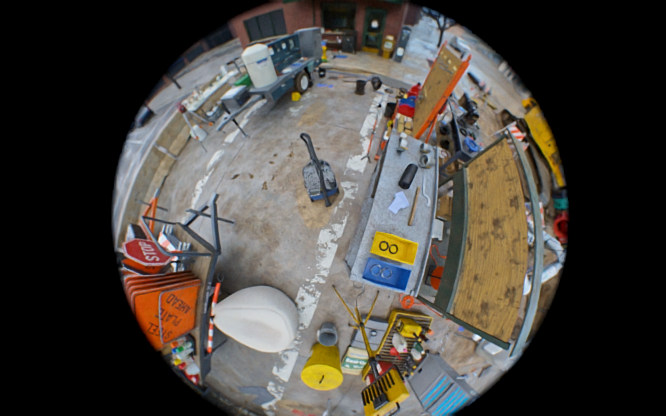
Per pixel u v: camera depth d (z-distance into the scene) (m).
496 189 0.640
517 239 0.416
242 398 0.921
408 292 0.781
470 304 0.591
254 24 2.081
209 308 1.026
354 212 1.828
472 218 0.851
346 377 1.254
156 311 0.377
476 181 0.868
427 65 3.705
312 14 1.979
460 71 0.471
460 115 1.311
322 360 1.040
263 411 0.865
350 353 1.310
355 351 1.322
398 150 1.031
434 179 0.979
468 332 1.375
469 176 1.037
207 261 0.997
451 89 0.649
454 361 1.233
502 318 0.330
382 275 0.781
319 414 0.965
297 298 1.553
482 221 0.737
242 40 2.793
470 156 1.135
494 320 0.370
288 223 1.773
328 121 2.221
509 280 0.392
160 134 1.389
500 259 0.503
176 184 1.900
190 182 1.908
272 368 1.240
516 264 0.381
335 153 2.042
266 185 1.895
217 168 1.973
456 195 1.152
